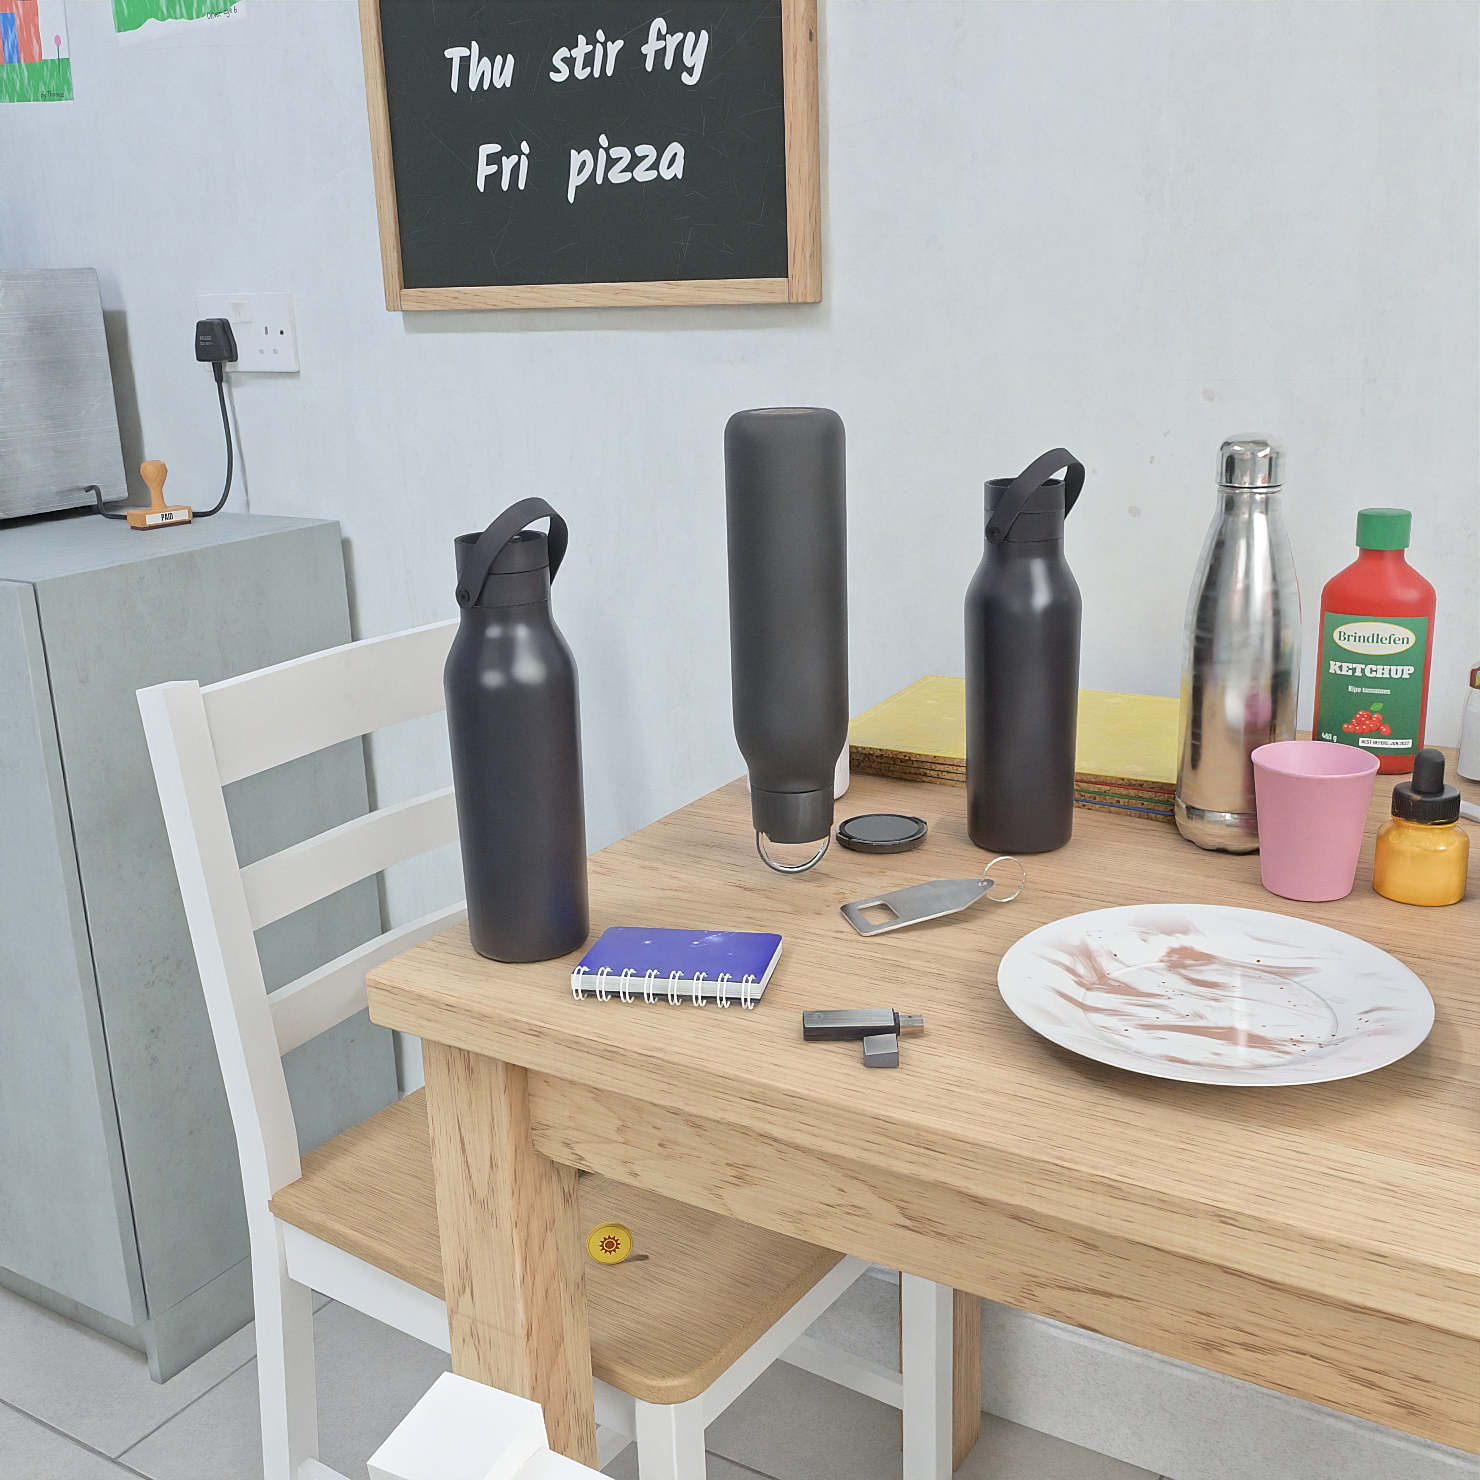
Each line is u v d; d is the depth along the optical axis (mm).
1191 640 1002
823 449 914
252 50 1711
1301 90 1191
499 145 1556
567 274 1553
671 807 1673
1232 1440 1494
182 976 1680
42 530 1792
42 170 1930
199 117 1775
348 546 1822
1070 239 1308
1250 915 880
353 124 1665
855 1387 1419
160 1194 1689
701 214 1460
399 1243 1161
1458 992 825
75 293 1835
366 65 1605
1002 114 1311
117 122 1843
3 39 1907
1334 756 969
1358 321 1211
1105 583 1366
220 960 1189
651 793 1682
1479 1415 659
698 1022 822
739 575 942
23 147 1937
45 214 1947
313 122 1692
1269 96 1204
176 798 1170
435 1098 917
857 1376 1415
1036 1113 723
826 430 914
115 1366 1755
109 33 1814
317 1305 1847
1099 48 1259
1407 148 1164
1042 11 1274
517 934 889
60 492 1848
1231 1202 651
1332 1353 686
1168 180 1257
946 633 1456
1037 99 1294
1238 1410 1483
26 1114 1688
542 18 1495
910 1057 778
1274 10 1187
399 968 898
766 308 1469
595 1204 1201
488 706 852
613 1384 1031
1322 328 1225
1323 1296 682
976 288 1360
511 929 889
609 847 1074
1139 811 1092
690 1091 786
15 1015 1651
